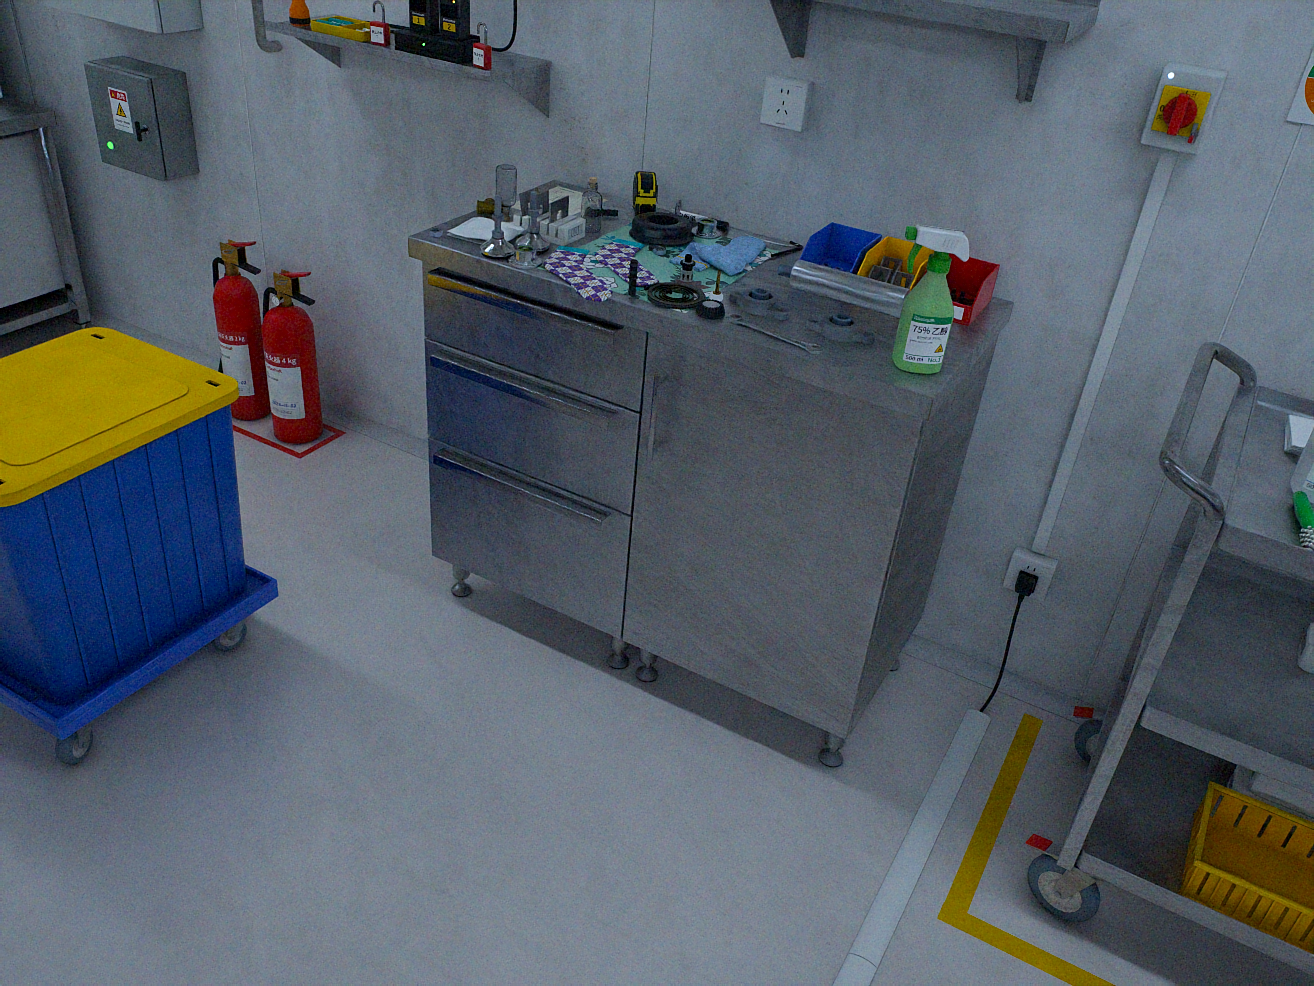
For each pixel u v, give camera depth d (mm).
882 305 1826
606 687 2288
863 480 1779
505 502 2224
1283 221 1756
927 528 2046
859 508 1807
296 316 2826
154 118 2807
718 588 2038
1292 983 1826
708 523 1981
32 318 3277
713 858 1943
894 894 1900
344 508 2754
